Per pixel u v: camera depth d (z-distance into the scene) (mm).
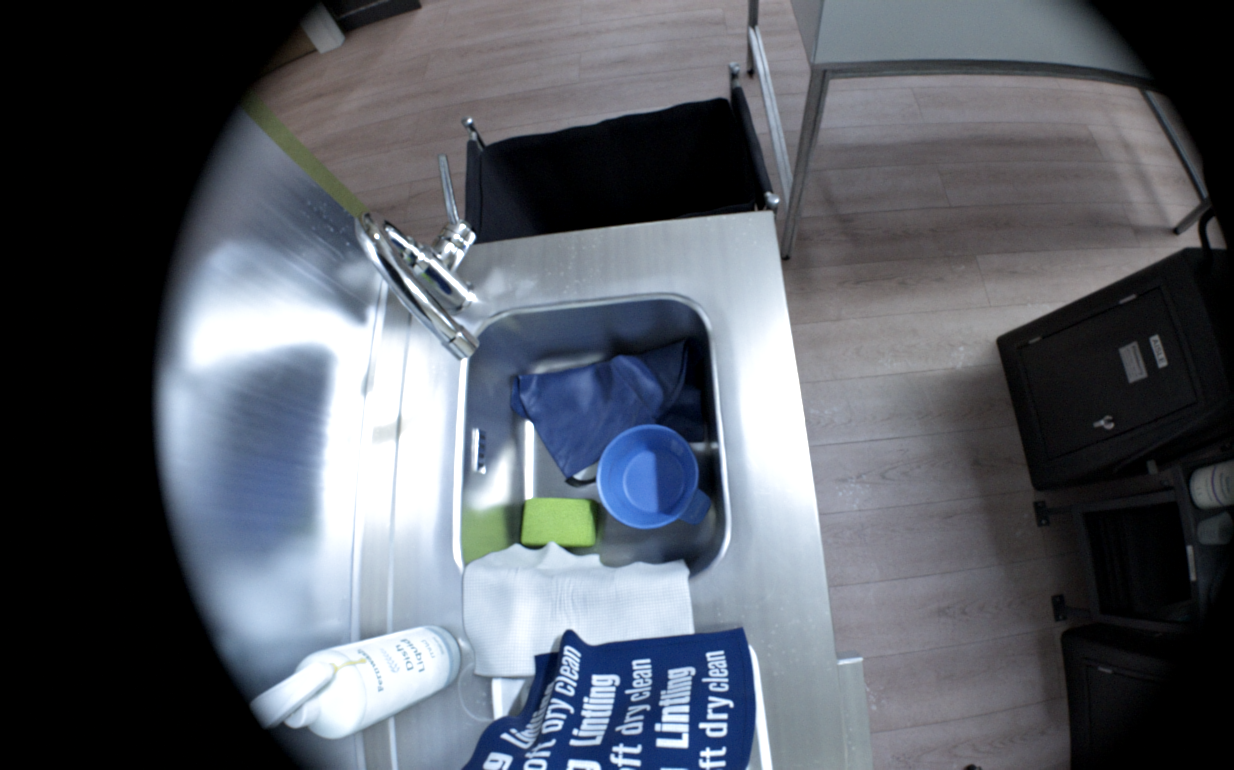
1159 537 947
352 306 486
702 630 461
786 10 1942
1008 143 1686
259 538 342
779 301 555
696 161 961
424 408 541
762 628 459
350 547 449
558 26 1987
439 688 427
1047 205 1602
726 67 1850
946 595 1270
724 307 558
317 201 436
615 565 609
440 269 512
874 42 827
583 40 1947
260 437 356
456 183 1755
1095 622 1217
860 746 436
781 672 446
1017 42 818
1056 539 1291
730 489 500
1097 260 1532
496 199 851
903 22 786
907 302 1520
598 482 599
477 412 571
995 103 1746
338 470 446
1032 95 1756
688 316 594
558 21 1999
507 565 541
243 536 326
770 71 1833
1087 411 1135
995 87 1771
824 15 771
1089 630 1172
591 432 674
